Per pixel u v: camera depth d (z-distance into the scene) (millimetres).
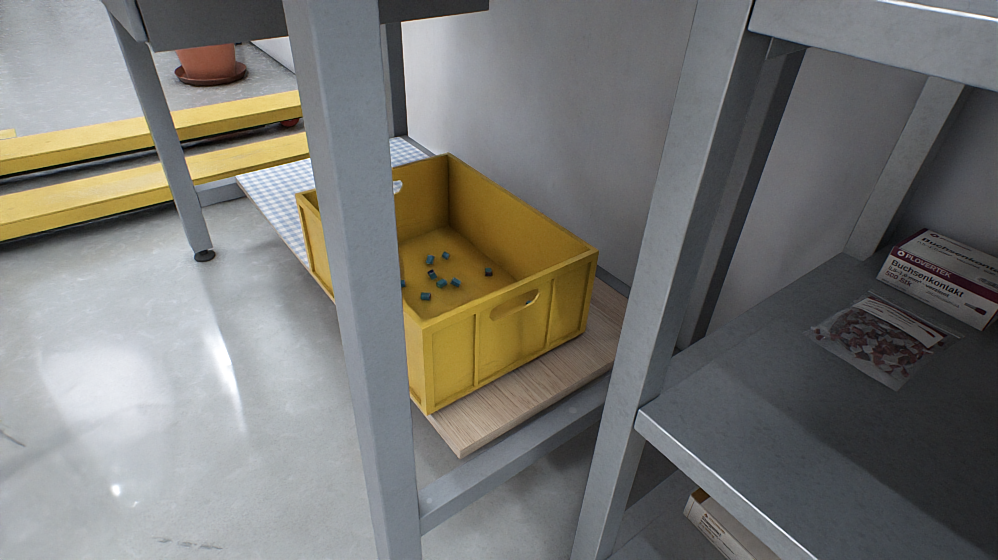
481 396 825
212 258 1408
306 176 1343
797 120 841
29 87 2267
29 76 2364
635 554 731
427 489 726
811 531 444
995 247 706
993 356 609
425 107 1697
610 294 1027
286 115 1995
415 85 1700
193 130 1841
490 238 1051
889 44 281
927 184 740
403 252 1083
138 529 860
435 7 969
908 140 691
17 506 884
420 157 1447
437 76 1586
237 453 969
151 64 1130
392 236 440
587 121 1182
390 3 919
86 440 981
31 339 1168
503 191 967
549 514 899
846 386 566
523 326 822
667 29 962
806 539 438
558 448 998
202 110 1929
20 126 1977
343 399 1069
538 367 875
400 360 518
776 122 724
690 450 499
